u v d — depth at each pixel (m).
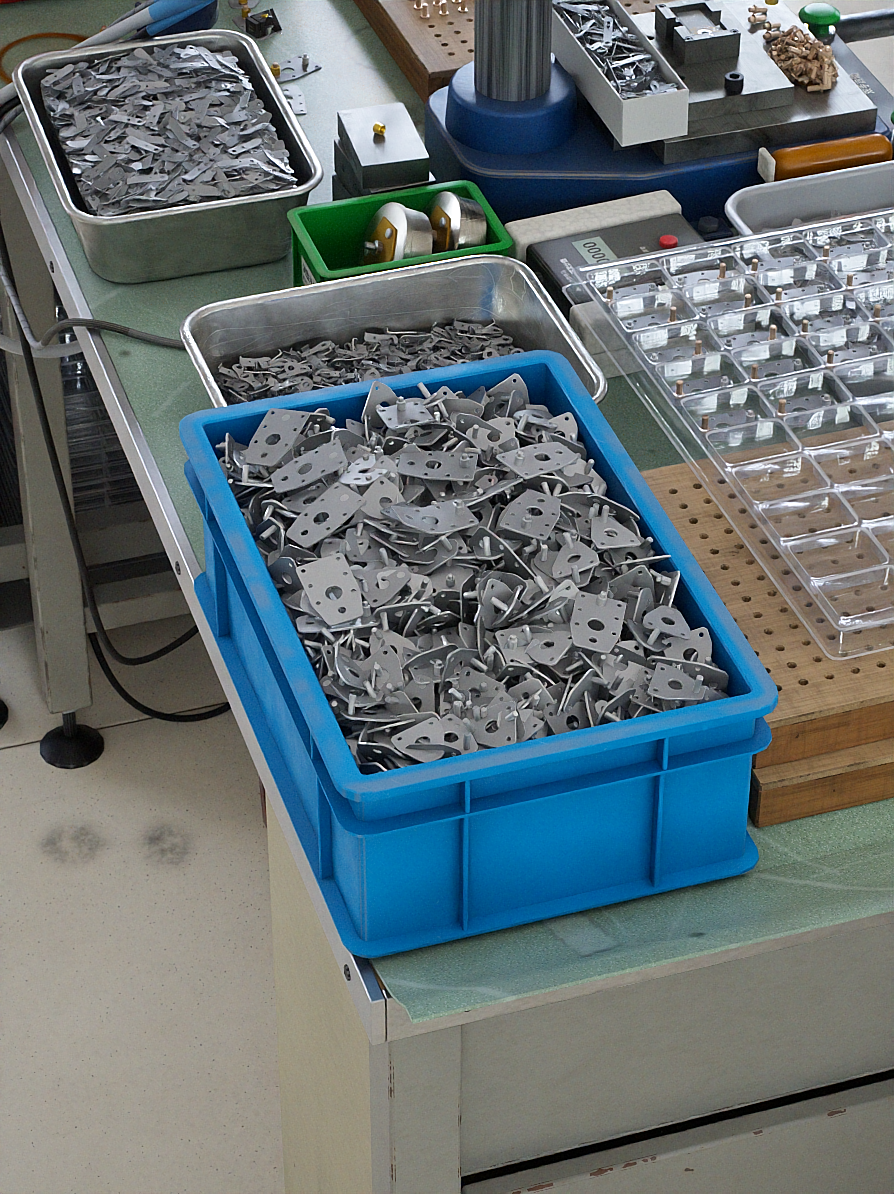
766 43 2.138
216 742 2.802
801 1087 1.712
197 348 1.845
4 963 2.577
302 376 1.872
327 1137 2.023
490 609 1.548
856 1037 1.701
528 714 1.496
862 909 1.518
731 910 1.540
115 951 2.589
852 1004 1.682
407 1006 1.467
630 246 1.973
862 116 2.066
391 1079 1.570
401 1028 1.519
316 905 1.590
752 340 1.854
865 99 2.075
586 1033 1.627
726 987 1.640
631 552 1.605
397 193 1.999
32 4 2.338
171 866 2.671
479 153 2.050
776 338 1.852
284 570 1.582
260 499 1.646
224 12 2.328
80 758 2.773
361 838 1.478
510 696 1.511
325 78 2.246
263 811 2.702
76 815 2.724
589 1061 1.641
